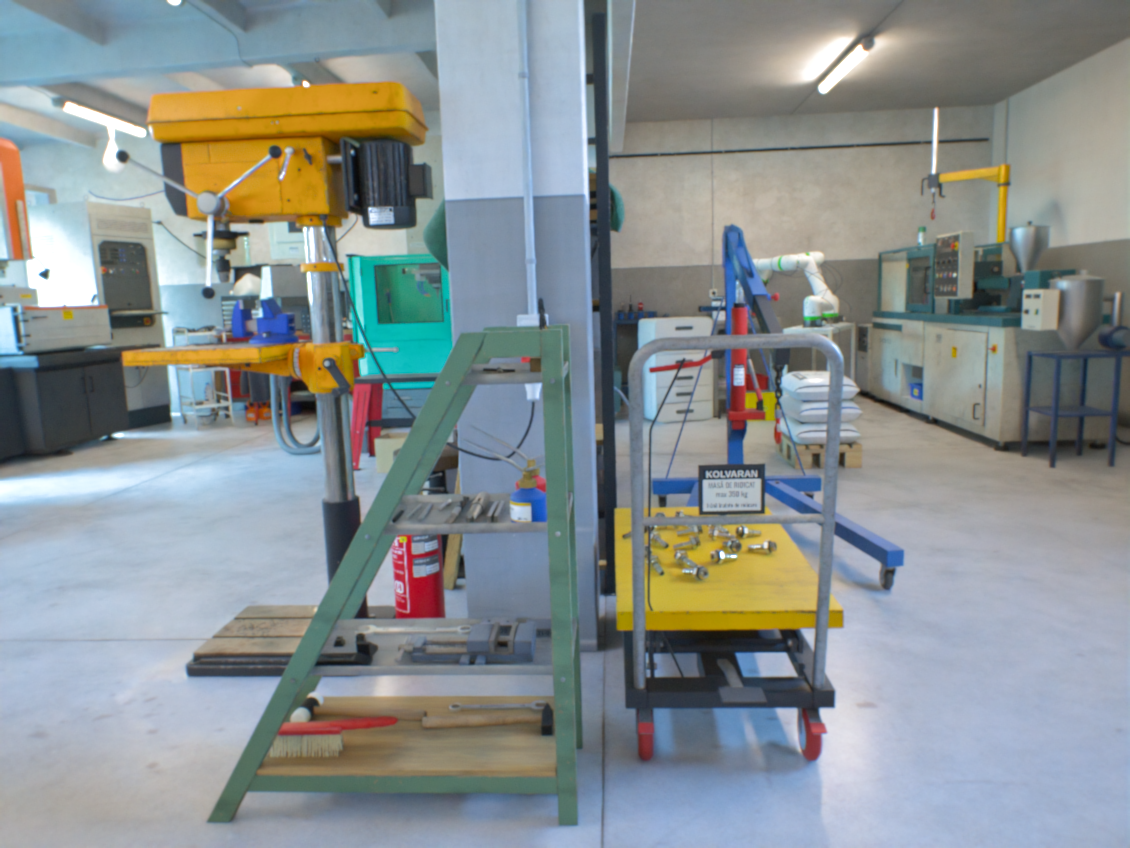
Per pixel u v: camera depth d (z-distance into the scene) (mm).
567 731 1656
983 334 5416
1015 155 7508
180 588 3223
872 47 5546
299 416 8204
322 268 2380
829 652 2453
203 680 2413
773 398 6840
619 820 1701
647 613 1828
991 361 5343
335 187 2384
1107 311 6177
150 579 3345
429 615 2530
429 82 7391
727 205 8191
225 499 4714
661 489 4042
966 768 1841
